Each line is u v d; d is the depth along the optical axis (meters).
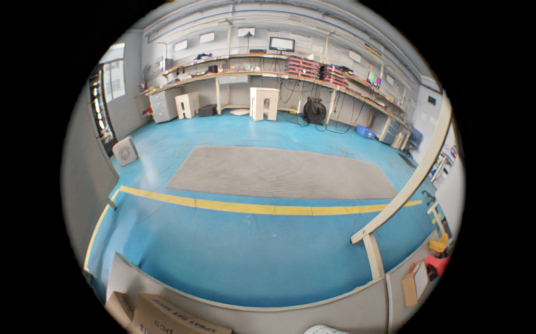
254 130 1.272
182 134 1.206
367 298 0.155
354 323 0.105
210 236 0.447
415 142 1.544
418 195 0.673
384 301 0.117
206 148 0.945
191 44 1.127
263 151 0.938
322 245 0.439
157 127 1.563
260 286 0.322
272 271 0.366
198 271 0.333
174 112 1.750
